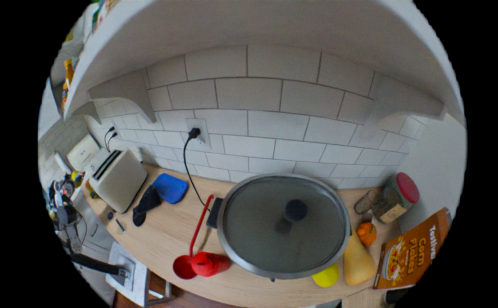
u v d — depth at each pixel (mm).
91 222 284
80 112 235
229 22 71
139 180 407
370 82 186
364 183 408
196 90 273
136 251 201
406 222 183
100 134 513
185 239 292
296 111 276
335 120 269
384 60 68
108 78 122
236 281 204
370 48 60
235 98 277
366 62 125
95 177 213
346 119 260
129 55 74
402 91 111
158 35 60
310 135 309
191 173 509
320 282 154
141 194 394
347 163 350
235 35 120
